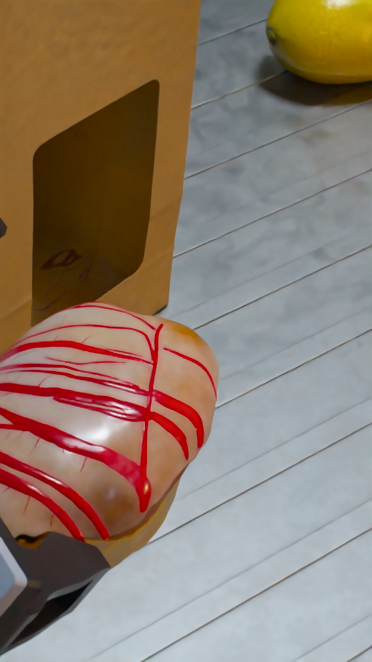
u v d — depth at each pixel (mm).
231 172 866
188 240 824
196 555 688
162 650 654
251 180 862
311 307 799
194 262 815
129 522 477
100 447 477
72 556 453
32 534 466
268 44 949
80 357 497
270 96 914
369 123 904
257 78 923
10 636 402
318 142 889
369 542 700
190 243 822
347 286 811
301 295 804
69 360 496
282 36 893
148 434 483
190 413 493
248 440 735
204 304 793
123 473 475
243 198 852
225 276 809
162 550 689
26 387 489
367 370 772
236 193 854
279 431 741
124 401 486
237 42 948
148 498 479
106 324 509
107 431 480
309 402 755
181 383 497
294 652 659
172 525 697
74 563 450
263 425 742
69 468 473
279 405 752
